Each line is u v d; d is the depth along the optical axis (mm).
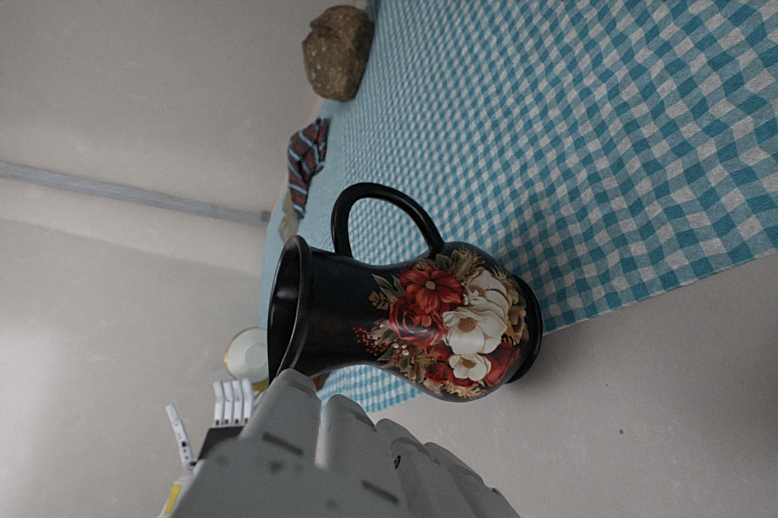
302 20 752
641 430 178
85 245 1028
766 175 149
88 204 1078
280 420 76
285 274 221
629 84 206
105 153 1003
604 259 203
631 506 177
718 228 161
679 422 165
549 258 235
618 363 192
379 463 82
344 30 576
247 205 1250
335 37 579
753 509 141
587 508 194
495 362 201
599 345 202
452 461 122
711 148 167
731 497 146
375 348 193
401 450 105
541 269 240
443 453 130
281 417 77
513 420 245
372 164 518
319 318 171
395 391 374
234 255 1220
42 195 1032
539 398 230
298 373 133
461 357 199
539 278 240
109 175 1074
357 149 586
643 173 192
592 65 229
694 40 180
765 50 156
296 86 880
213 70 827
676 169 179
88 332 946
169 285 1085
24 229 978
